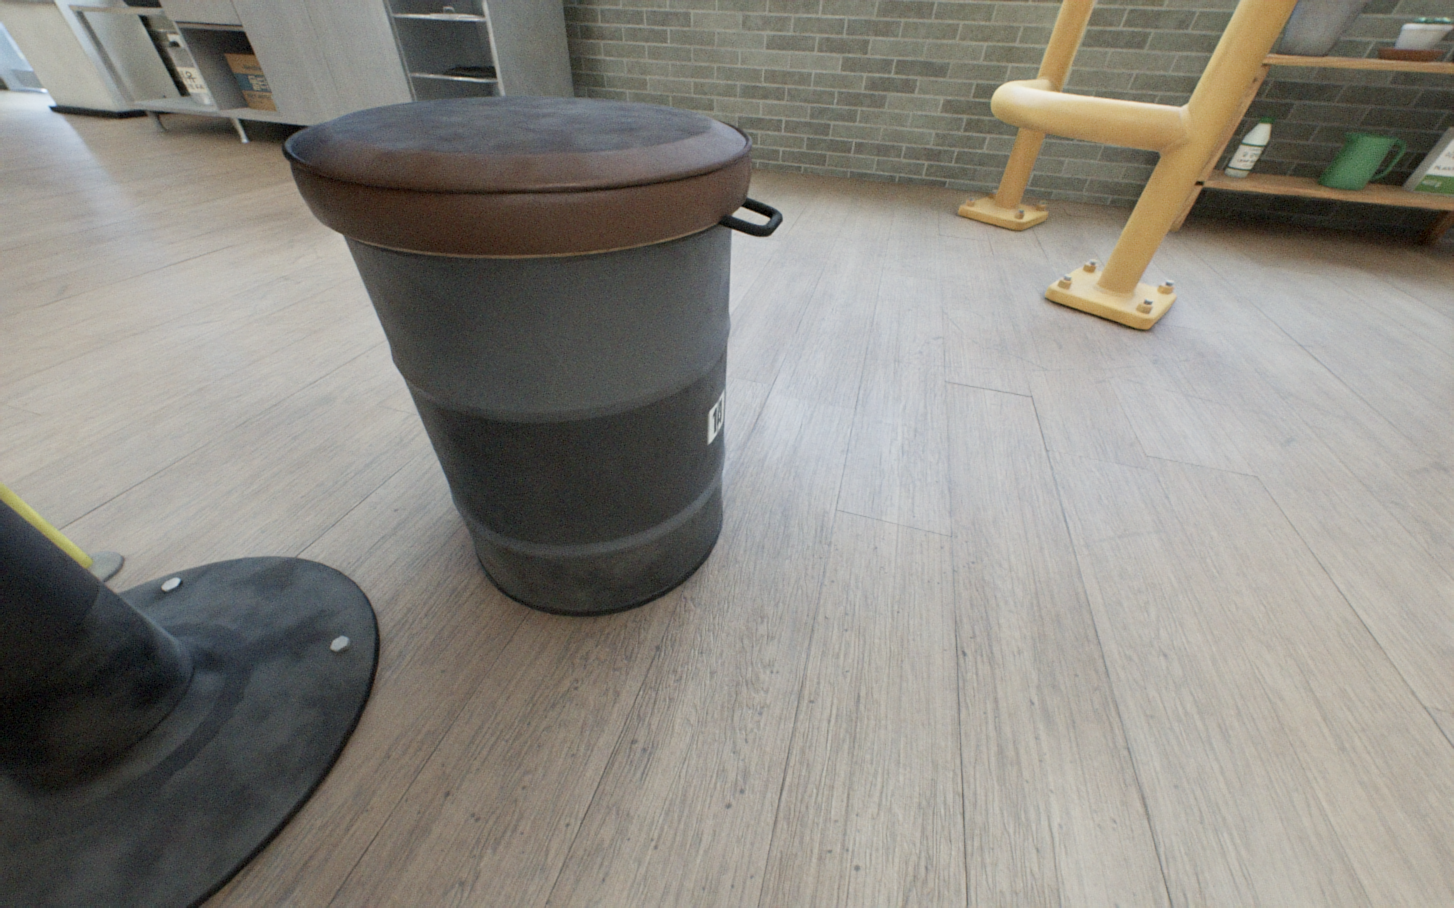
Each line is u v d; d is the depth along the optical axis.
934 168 2.112
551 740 0.474
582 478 0.445
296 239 1.435
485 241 0.302
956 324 1.164
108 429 0.788
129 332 1.014
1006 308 1.239
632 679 0.520
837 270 1.392
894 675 0.532
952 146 2.051
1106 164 1.948
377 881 0.394
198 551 0.621
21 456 0.737
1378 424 0.914
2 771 0.391
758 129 2.210
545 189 0.290
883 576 0.627
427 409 0.434
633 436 0.437
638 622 0.569
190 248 1.357
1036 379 0.992
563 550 0.499
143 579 0.589
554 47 2.057
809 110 2.117
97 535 0.635
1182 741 0.492
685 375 0.436
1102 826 0.437
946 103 1.976
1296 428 0.896
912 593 0.610
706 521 0.596
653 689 0.513
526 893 0.392
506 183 0.286
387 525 0.662
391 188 0.290
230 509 0.674
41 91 3.273
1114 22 1.721
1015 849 0.423
